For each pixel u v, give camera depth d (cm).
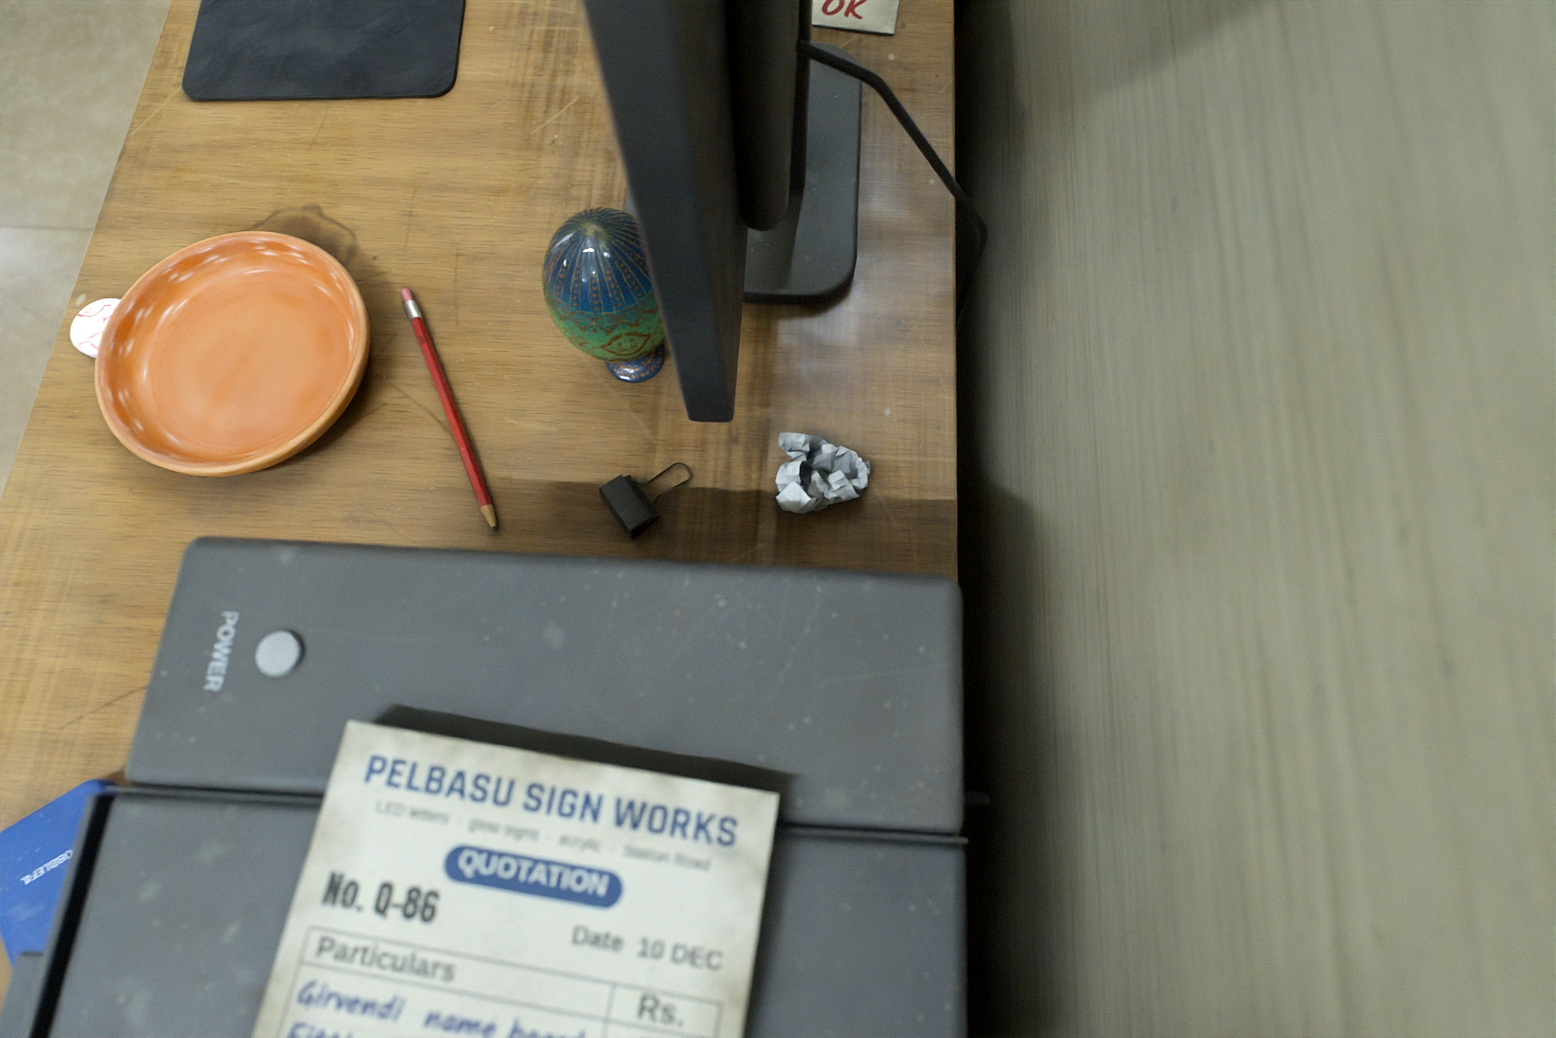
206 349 53.8
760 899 27.8
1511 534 16.7
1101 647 38.5
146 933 29.2
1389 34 21.1
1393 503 20.1
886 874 29.5
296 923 27.8
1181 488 31.3
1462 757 17.7
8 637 49.5
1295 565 23.9
